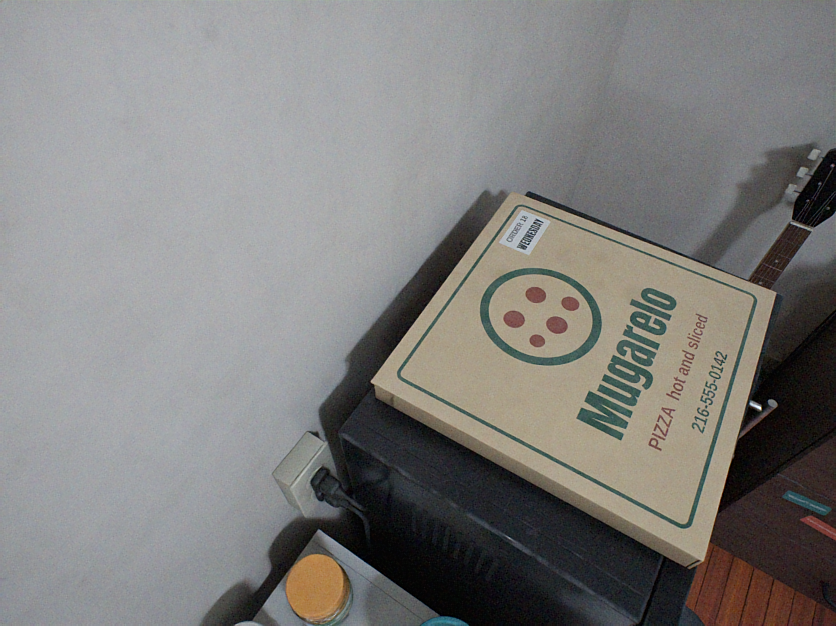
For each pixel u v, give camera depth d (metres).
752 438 1.465
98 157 0.293
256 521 0.690
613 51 1.194
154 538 0.508
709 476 0.545
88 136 0.284
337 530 1.033
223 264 0.418
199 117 0.338
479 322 0.652
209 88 0.334
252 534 0.698
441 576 0.893
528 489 0.580
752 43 1.081
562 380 0.607
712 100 1.192
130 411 0.403
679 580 0.531
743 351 0.632
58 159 0.276
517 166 0.966
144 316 0.373
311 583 0.678
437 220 0.755
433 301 0.670
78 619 0.464
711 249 1.445
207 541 0.601
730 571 1.592
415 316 0.859
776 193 1.254
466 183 0.787
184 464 0.495
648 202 1.451
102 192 0.305
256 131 0.385
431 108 0.592
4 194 0.262
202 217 0.378
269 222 0.443
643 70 1.228
